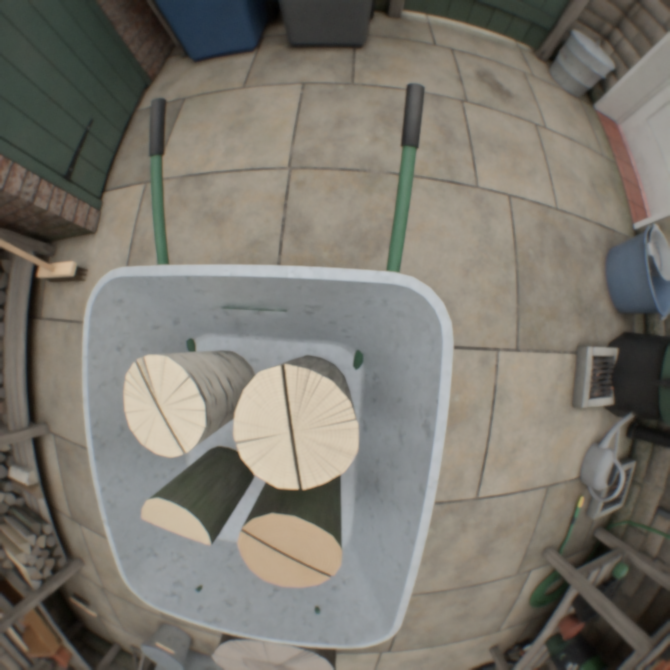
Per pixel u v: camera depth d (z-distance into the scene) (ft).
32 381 2.994
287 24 2.630
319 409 1.057
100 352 1.238
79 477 2.923
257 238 3.031
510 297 2.984
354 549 1.718
